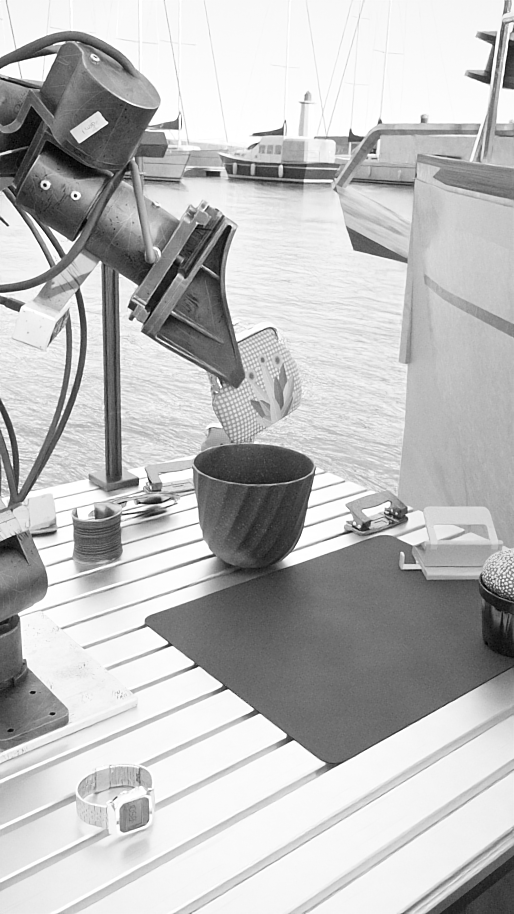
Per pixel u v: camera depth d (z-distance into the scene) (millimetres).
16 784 719
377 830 685
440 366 2515
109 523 1095
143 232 563
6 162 610
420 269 2635
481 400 2177
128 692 829
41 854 649
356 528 1227
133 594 1033
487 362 2064
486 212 1855
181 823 684
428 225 2438
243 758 762
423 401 2719
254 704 834
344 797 719
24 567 777
